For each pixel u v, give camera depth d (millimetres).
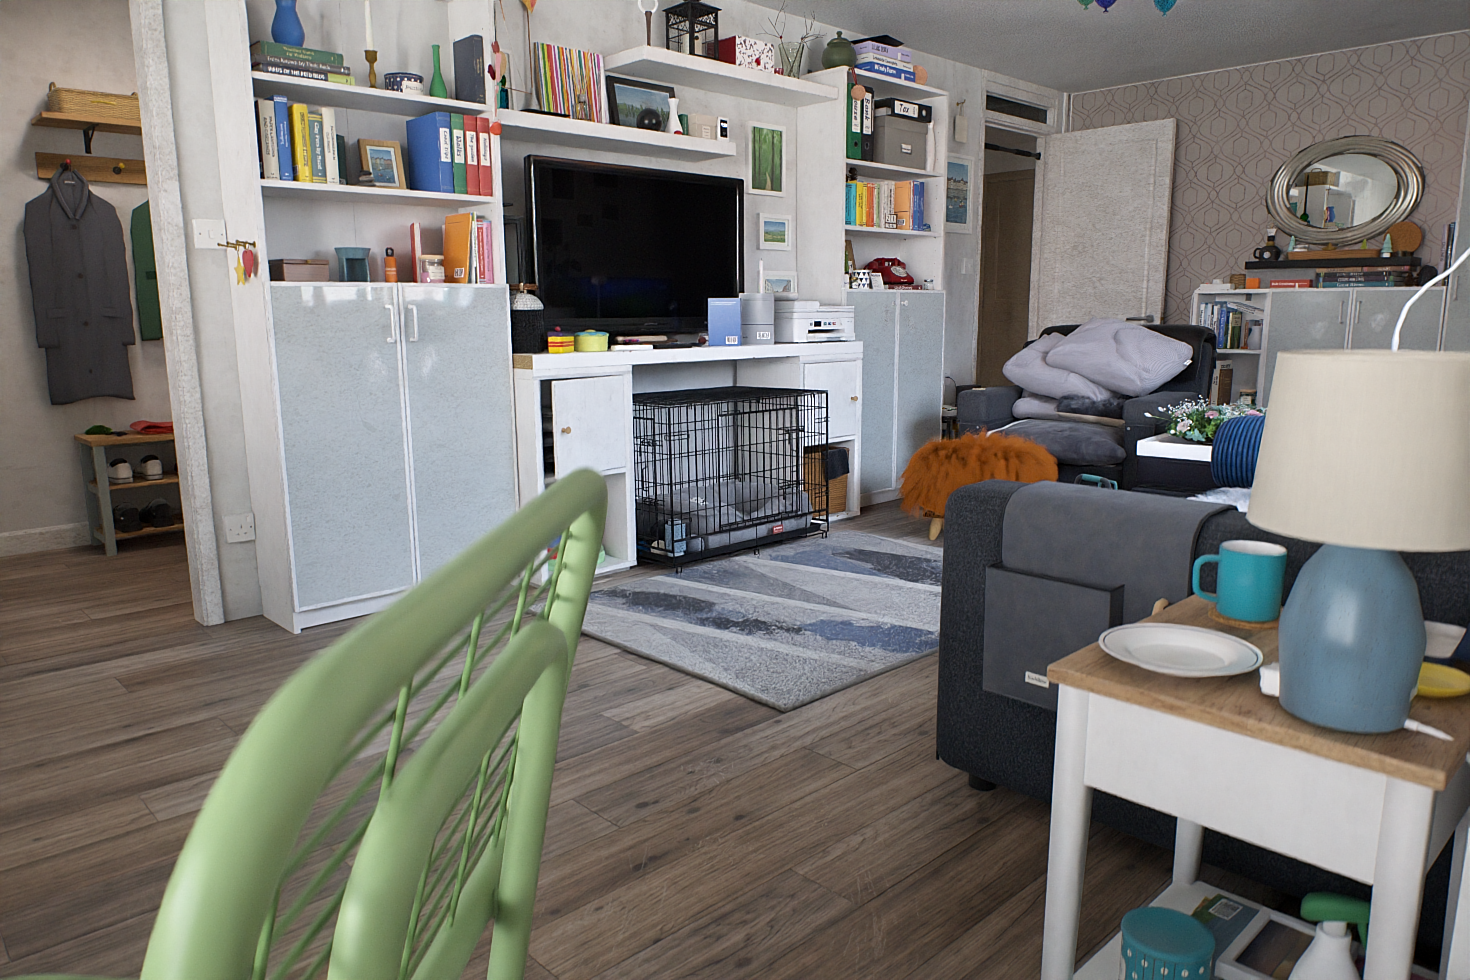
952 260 5627
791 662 2750
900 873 1739
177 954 241
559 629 593
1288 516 957
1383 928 963
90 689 2611
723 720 2396
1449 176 4889
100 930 1584
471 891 659
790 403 4312
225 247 3016
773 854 1803
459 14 3351
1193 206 5789
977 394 4547
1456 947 861
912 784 2065
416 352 3190
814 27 4641
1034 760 1846
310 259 2992
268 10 3013
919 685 2609
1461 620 1335
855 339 4670
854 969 1485
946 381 5697
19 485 4078
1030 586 1738
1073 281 6165
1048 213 6222
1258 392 5404
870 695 2544
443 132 3194
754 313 4145
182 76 2897
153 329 4288
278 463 2957
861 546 4085
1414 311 4820
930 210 5089
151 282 4260
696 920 1610
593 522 697
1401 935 952
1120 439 4275
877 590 3446
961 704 1952
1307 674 997
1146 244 5811
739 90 4244
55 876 1738
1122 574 1664
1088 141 5975
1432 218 4963
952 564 1926
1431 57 4874
